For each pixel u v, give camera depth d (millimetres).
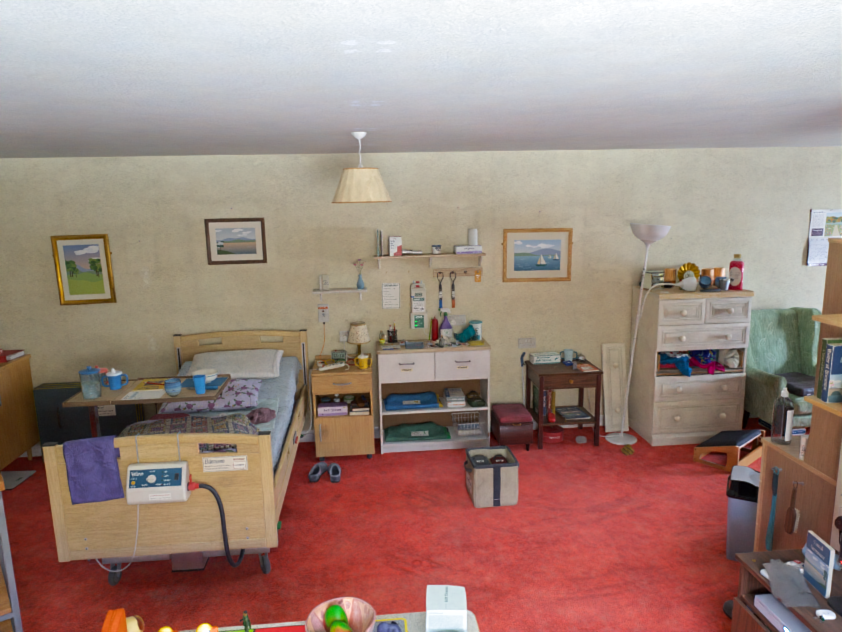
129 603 3178
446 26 1359
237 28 1340
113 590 3289
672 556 3491
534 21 1335
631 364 5057
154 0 1146
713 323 4911
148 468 2903
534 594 3182
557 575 3338
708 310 4871
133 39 1411
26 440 4852
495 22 1336
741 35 1490
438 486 4402
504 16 1293
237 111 2545
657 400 4972
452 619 1743
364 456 4947
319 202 4936
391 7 1217
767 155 5199
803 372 5272
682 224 5241
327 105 2436
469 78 1951
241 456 2997
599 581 3278
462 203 5041
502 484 4058
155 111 2498
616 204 5158
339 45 1505
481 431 5213
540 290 5233
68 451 2895
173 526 3031
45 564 3542
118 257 4873
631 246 5236
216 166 4816
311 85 2012
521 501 4160
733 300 4875
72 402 3367
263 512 3060
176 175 4801
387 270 5085
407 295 5138
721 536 3684
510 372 5342
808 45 1606
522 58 1687
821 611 2158
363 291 4922
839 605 2179
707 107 2718
